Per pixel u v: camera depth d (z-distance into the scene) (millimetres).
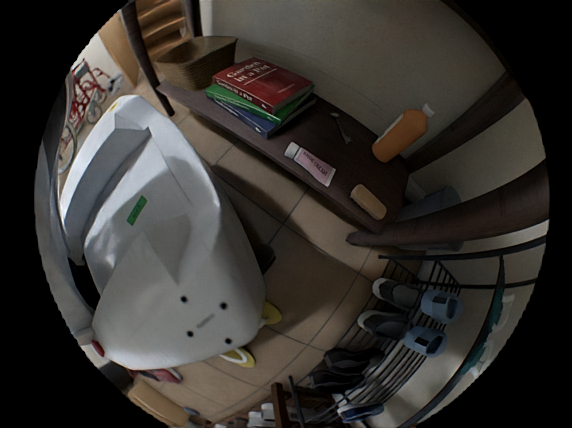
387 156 367
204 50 393
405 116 257
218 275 119
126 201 181
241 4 221
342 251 520
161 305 97
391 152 347
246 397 277
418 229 228
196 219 175
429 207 374
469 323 146
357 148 397
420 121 235
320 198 559
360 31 218
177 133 205
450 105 222
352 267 510
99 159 132
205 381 278
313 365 382
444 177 406
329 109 424
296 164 356
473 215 116
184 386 225
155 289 101
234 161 549
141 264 104
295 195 548
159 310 95
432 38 110
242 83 308
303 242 511
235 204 511
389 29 168
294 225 521
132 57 405
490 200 89
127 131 165
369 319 354
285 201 538
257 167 555
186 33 672
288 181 558
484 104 99
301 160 333
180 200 202
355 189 325
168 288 105
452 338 168
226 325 106
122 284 90
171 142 200
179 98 369
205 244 131
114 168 179
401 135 289
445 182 416
